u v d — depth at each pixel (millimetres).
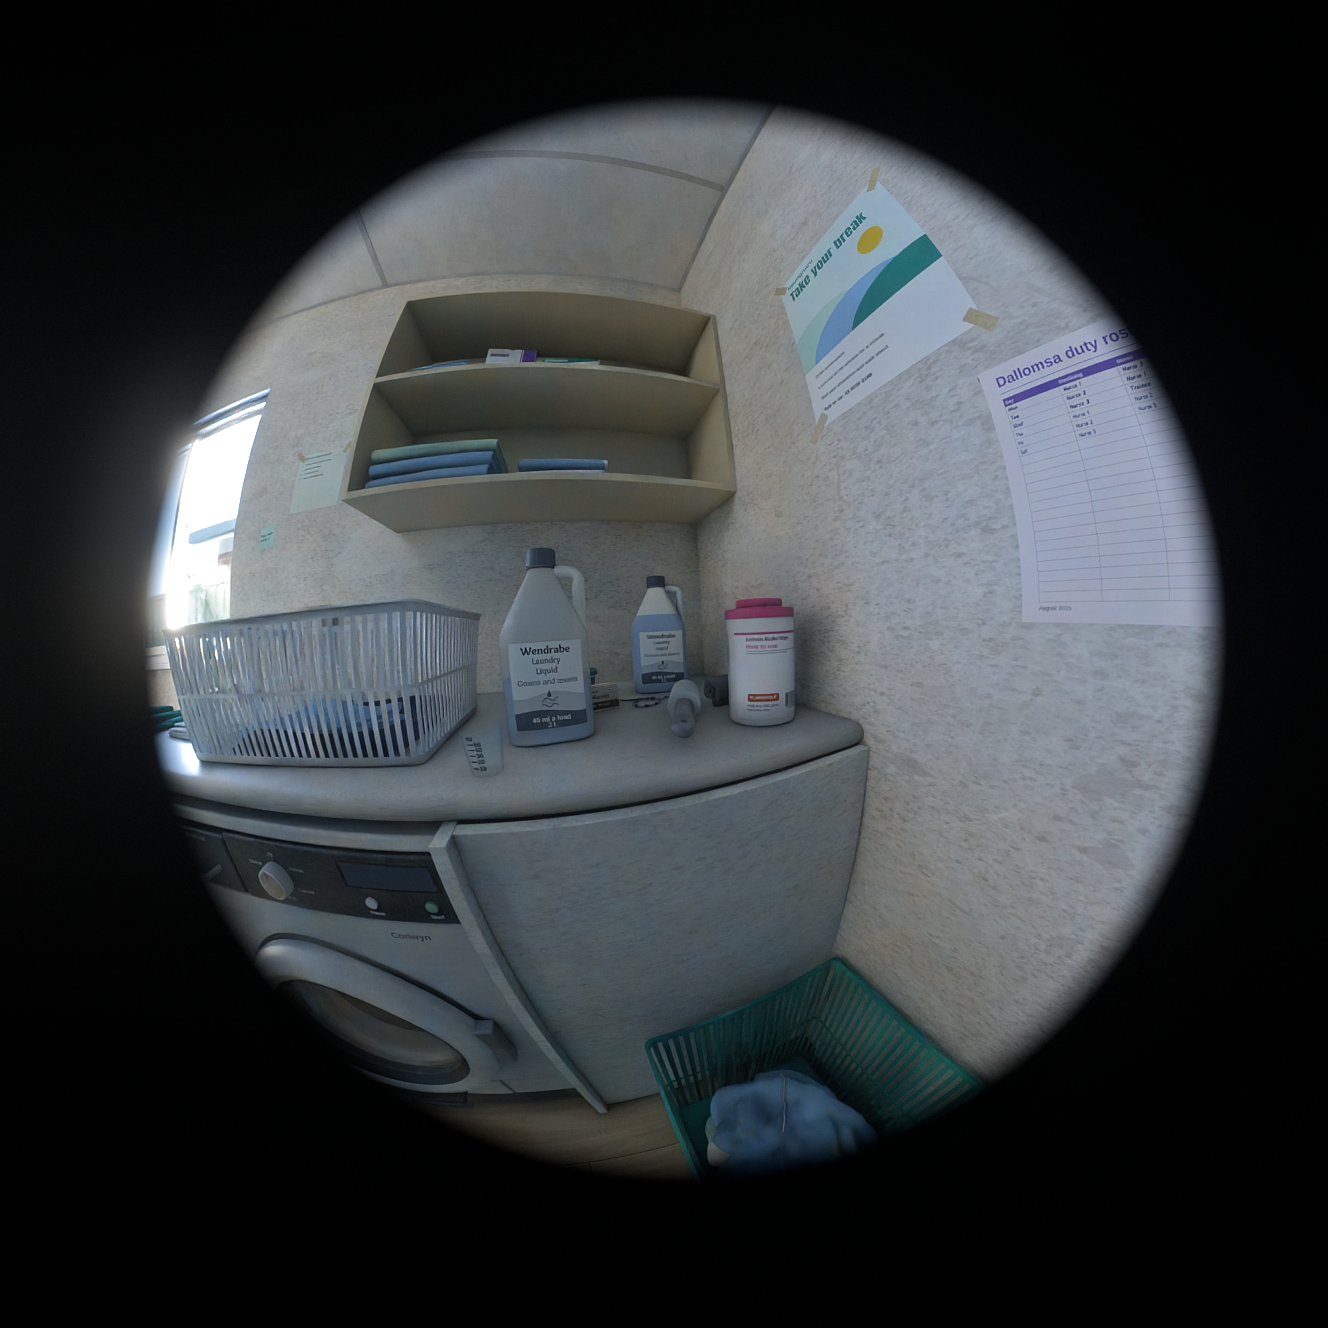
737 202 429
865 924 359
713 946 324
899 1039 204
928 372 239
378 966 193
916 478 296
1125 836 88
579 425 798
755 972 354
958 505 254
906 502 316
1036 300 96
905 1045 206
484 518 705
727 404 690
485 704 632
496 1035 215
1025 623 202
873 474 354
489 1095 204
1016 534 200
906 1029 203
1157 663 87
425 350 565
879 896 346
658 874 296
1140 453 74
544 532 809
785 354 461
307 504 534
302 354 418
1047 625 181
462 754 347
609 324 673
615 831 280
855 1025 283
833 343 352
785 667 442
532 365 529
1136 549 97
